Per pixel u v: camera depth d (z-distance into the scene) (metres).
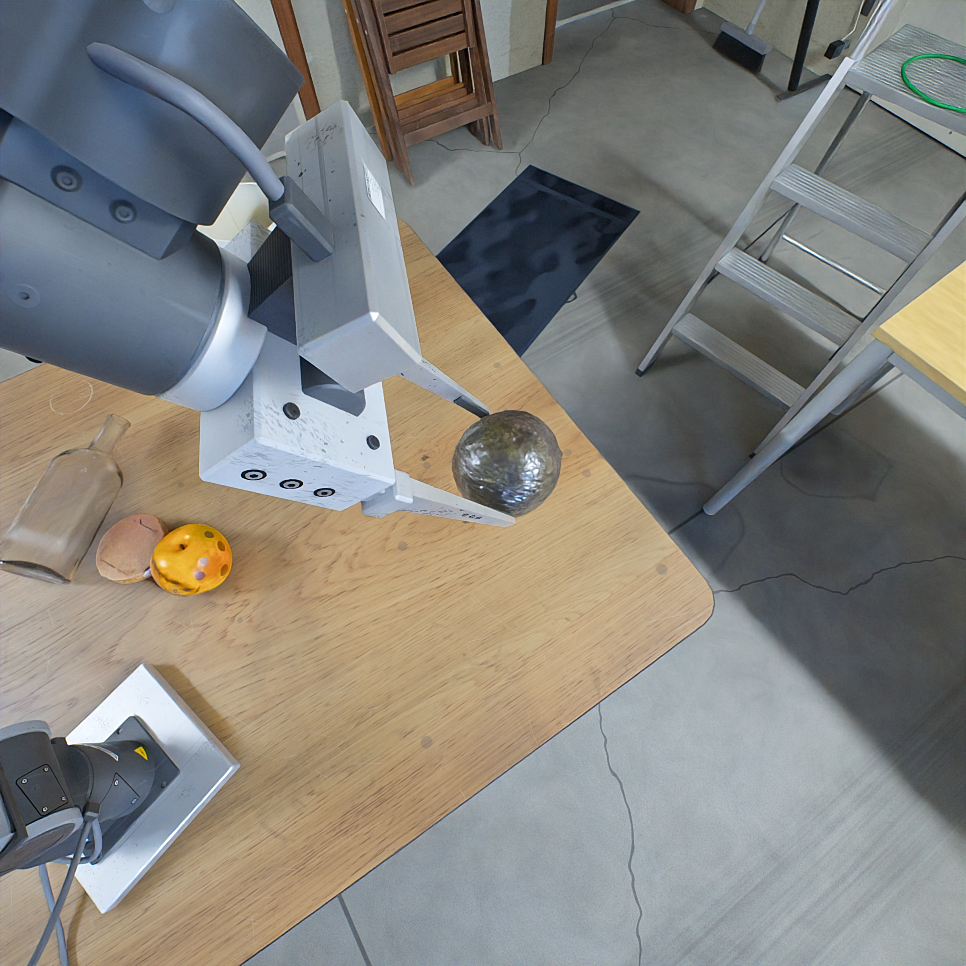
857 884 1.029
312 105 1.948
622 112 2.180
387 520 0.593
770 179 1.100
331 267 0.133
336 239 0.136
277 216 0.120
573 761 1.131
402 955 0.987
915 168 2.013
